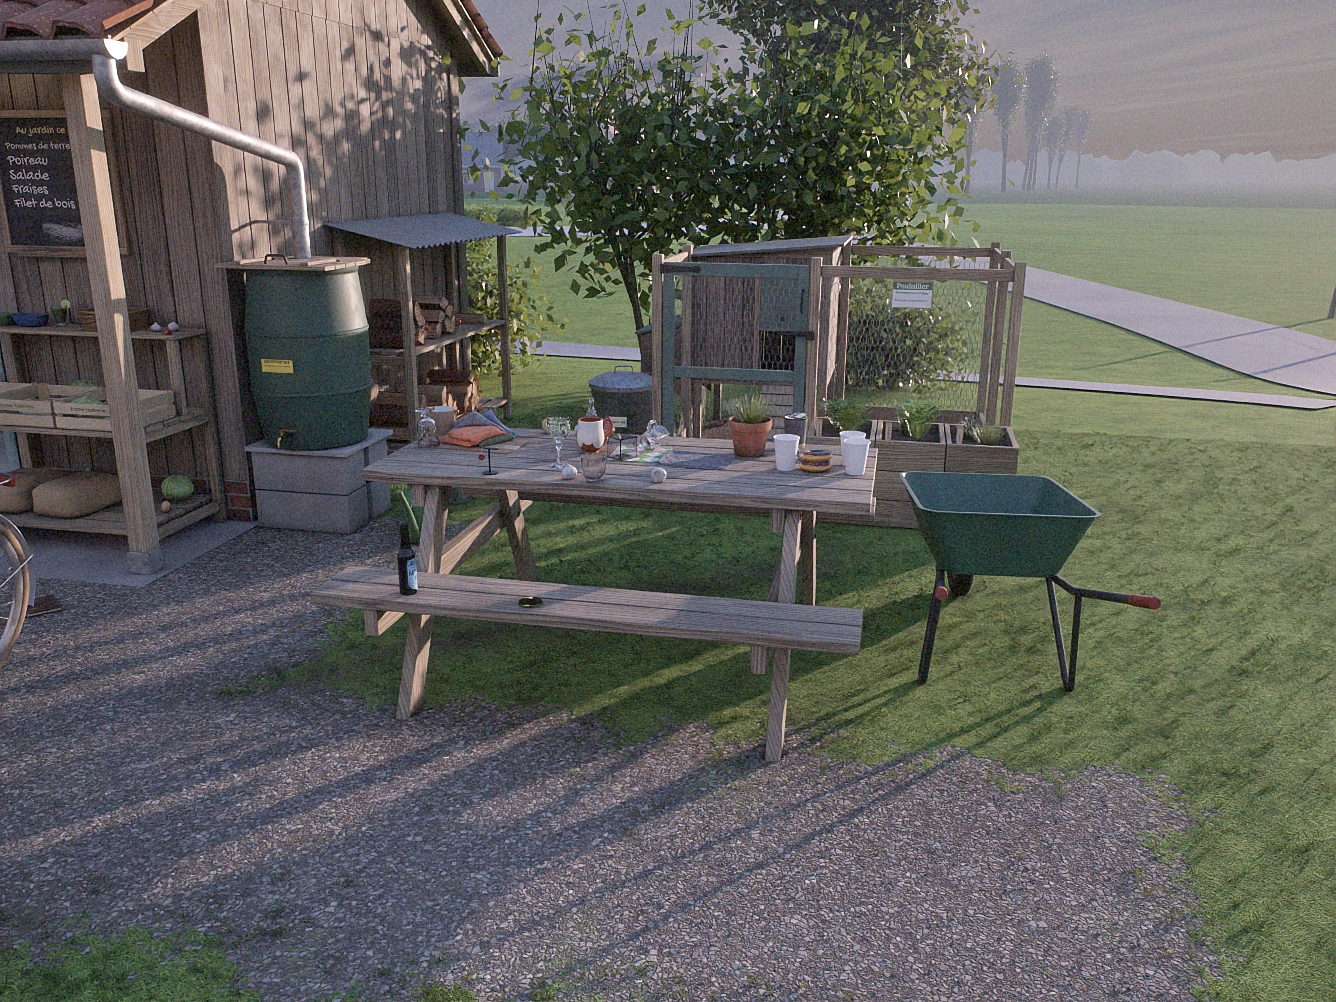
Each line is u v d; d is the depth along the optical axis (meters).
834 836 2.922
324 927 2.558
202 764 3.255
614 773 3.221
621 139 8.019
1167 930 2.567
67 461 5.622
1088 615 4.401
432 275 7.382
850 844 2.888
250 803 3.057
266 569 4.846
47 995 2.342
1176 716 3.547
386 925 2.563
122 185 5.116
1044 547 3.653
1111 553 5.125
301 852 2.839
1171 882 2.741
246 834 2.914
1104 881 2.743
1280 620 4.364
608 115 8.544
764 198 8.838
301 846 2.864
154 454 5.499
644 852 2.848
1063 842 2.903
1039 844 2.893
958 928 2.569
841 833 2.936
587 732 3.456
